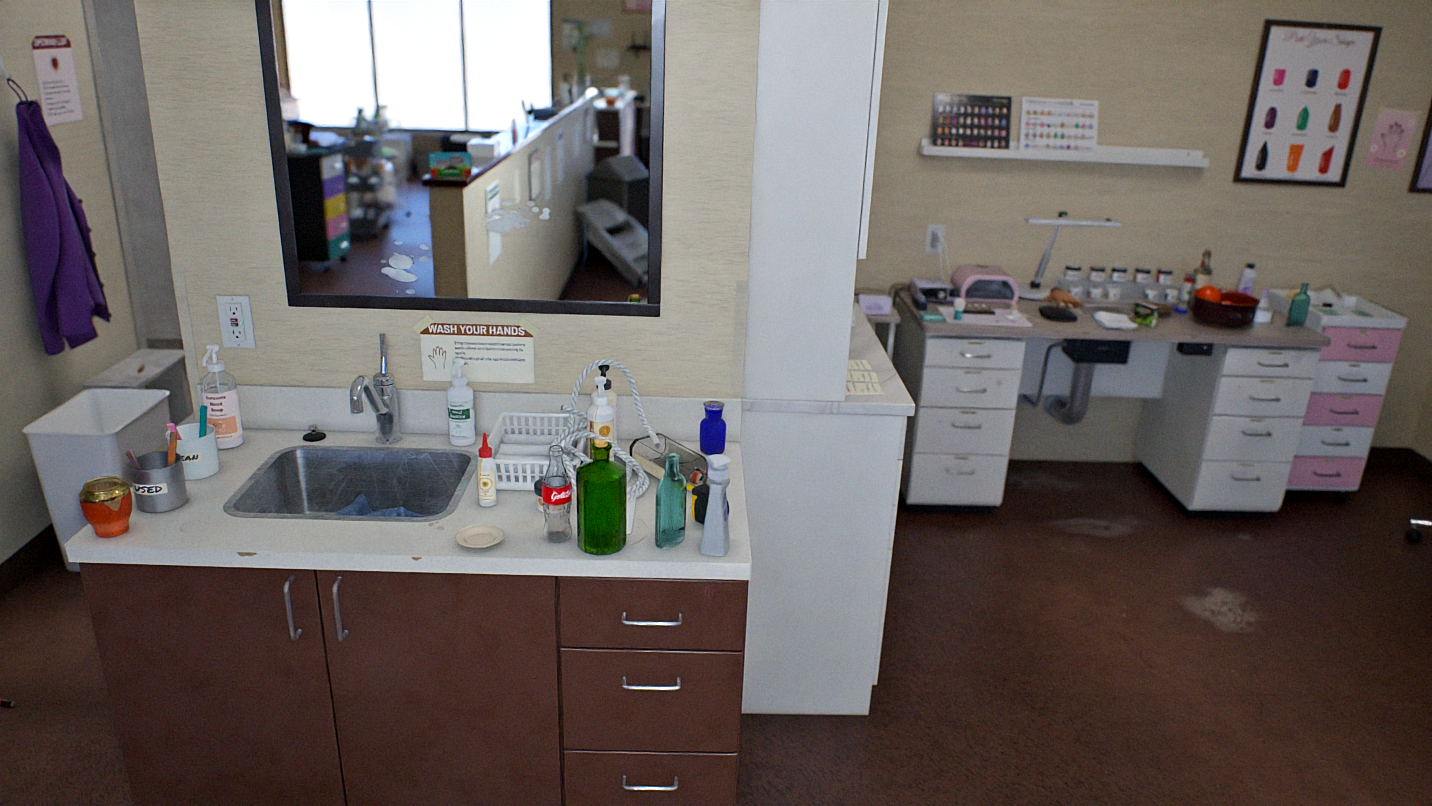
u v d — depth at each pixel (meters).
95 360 3.527
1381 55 3.792
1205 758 2.582
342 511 2.058
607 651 1.825
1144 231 4.022
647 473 2.059
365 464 2.118
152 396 3.373
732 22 1.931
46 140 3.039
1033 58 3.774
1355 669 2.973
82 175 3.411
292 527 1.786
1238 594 3.364
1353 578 3.490
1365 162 3.938
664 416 2.203
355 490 2.134
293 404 2.173
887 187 3.937
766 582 2.551
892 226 3.993
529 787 1.928
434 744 1.887
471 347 2.150
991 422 3.682
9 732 2.486
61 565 3.241
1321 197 3.987
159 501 1.807
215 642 1.796
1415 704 2.818
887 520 2.496
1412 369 4.264
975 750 2.587
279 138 1.971
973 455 3.728
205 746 1.879
